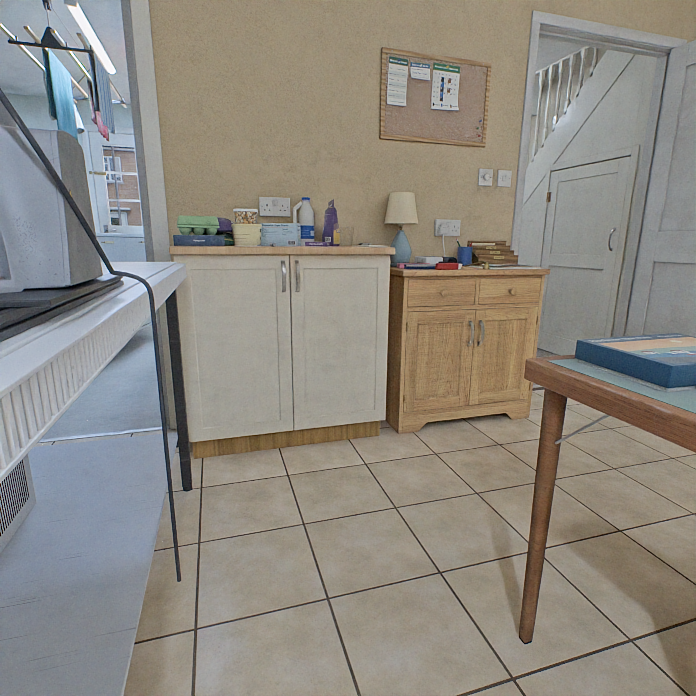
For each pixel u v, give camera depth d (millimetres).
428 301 2069
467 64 2238
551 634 1077
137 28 1801
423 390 2173
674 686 953
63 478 1320
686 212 2573
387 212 2197
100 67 2969
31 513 1150
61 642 784
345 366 1982
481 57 2263
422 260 2277
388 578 1251
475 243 2460
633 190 2984
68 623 823
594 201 3295
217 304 1758
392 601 1171
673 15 2537
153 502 1204
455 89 2249
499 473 1826
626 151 3003
